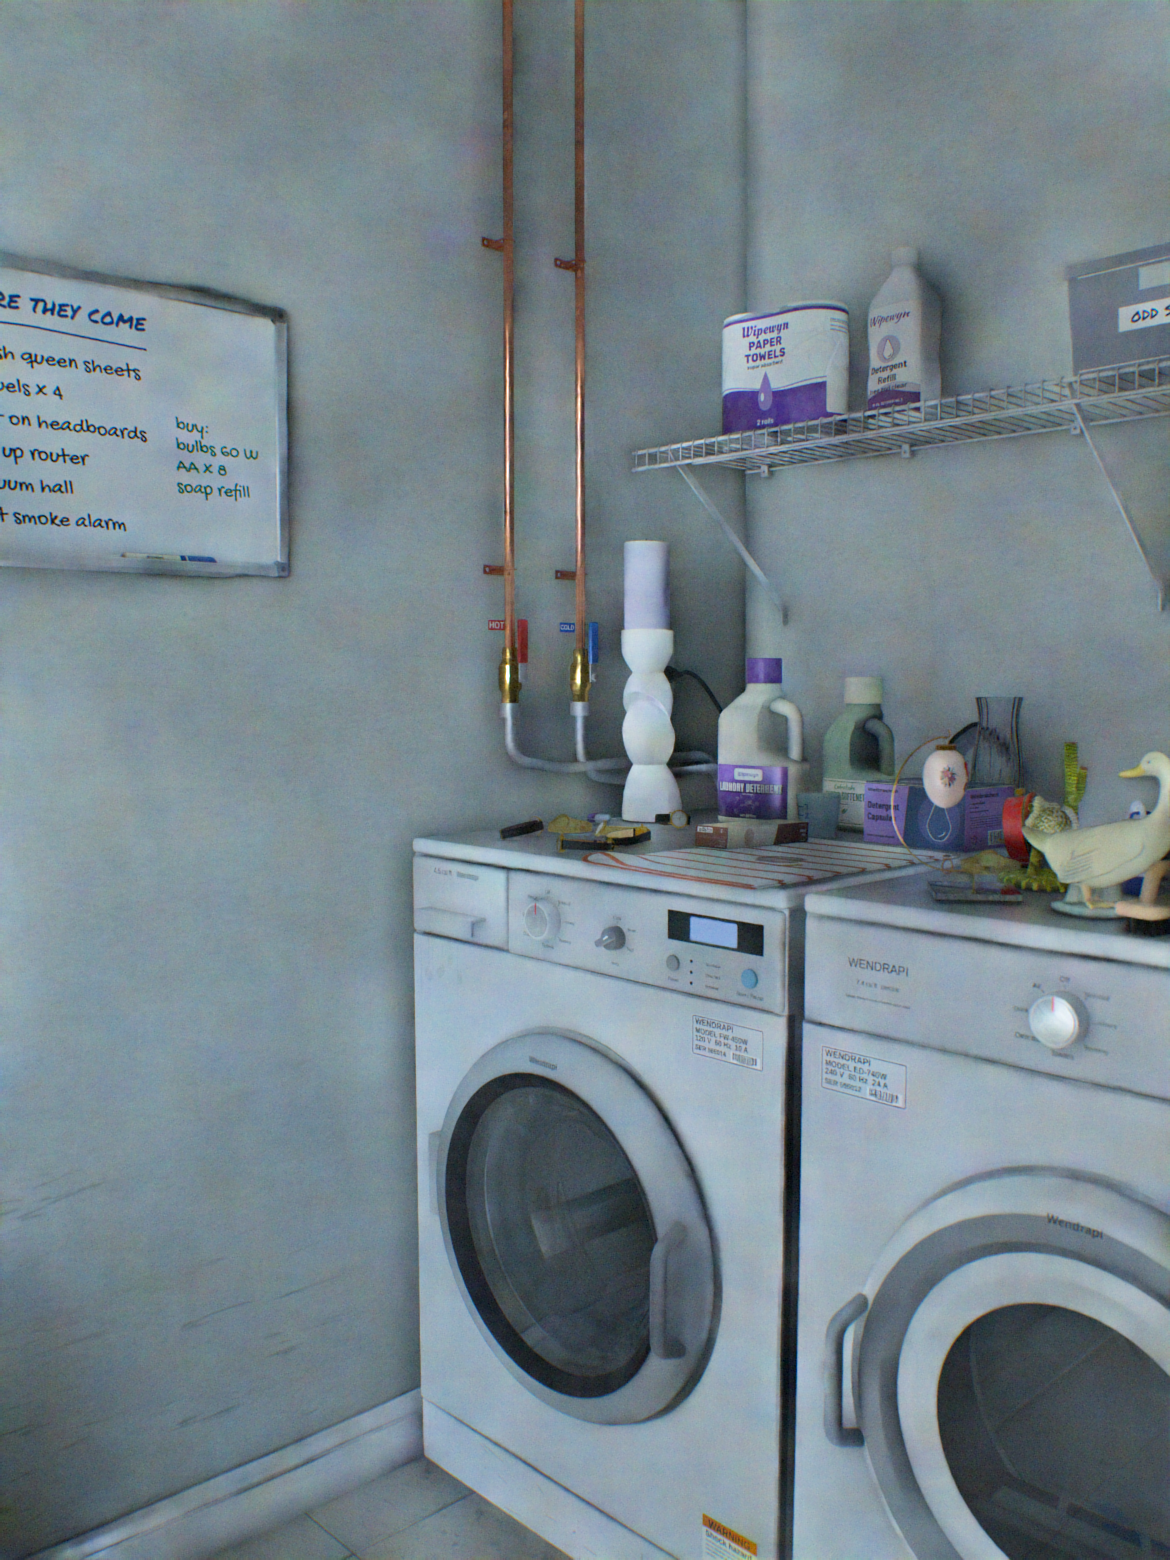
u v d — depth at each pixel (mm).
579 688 2138
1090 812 2007
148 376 1648
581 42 2071
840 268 2282
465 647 2029
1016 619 2080
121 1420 1702
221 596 1743
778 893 1447
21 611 1564
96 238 1599
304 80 1782
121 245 1621
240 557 1750
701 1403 1572
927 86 2137
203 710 1735
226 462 1729
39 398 1556
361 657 1900
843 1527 1425
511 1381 1837
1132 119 1896
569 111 2114
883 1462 1323
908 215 2178
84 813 1631
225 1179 1792
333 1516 1886
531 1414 1809
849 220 2263
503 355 2012
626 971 1622
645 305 2256
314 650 1846
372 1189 1961
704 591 2397
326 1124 1900
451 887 1869
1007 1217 1210
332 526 1855
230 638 1756
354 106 1839
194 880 1738
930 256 2153
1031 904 1343
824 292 2310
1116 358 1671
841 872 1550
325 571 1851
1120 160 1913
